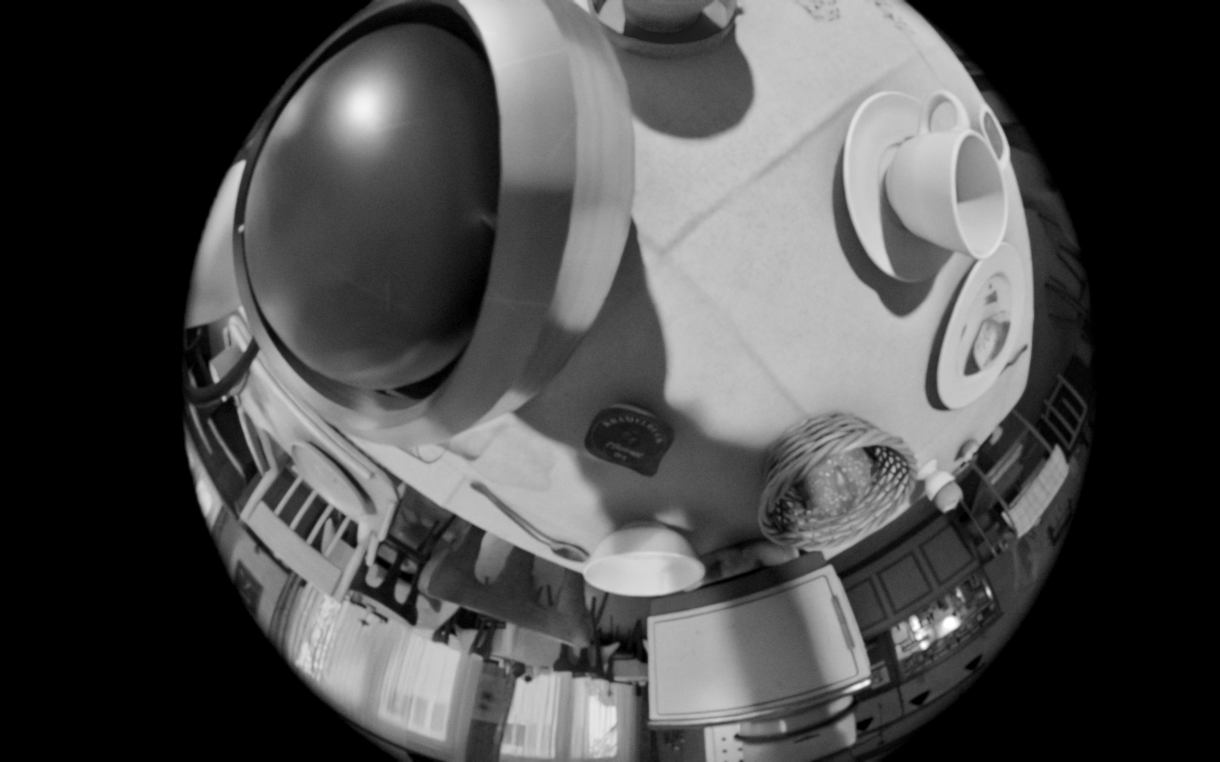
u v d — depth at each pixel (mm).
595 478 276
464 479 285
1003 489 1864
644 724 2492
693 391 226
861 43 83
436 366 55
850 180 128
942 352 187
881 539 2116
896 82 94
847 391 230
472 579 489
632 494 290
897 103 95
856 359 213
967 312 168
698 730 2572
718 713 175
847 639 177
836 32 83
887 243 152
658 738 2434
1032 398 1299
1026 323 183
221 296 54
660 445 226
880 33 70
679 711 191
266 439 295
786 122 128
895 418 251
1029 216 548
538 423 242
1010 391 244
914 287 178
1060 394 1059
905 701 1170
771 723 149
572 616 583
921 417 253
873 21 64
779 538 236
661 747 2282
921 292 180
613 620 2868
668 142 140
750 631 243
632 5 72
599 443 224
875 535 2028
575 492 289
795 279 181
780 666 192
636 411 209
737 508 310
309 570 312
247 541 848
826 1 65
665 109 129
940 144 73
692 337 204
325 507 1903
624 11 88
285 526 319
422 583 381
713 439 252
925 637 1236
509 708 1830
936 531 1850
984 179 77
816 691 150
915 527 2111
